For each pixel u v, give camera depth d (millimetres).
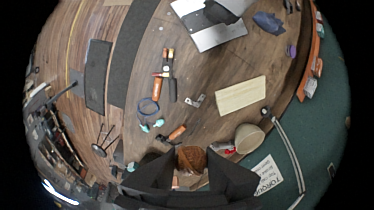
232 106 424
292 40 263
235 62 342
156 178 54
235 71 359
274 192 233
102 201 3848
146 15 837
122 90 1279
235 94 399
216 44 294
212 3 125
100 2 540
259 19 226
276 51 308
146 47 301
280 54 313
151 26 266
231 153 589
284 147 314
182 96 399
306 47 222
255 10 225
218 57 332
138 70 338
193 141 527
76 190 2695
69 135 1783
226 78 372
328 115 111
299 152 223
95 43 881
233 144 512
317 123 170
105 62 1051
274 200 201
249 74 365
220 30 269
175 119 450
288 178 212
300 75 293
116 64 1094
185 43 305
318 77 177
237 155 587
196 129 486
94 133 1687
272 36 275
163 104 411
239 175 53
